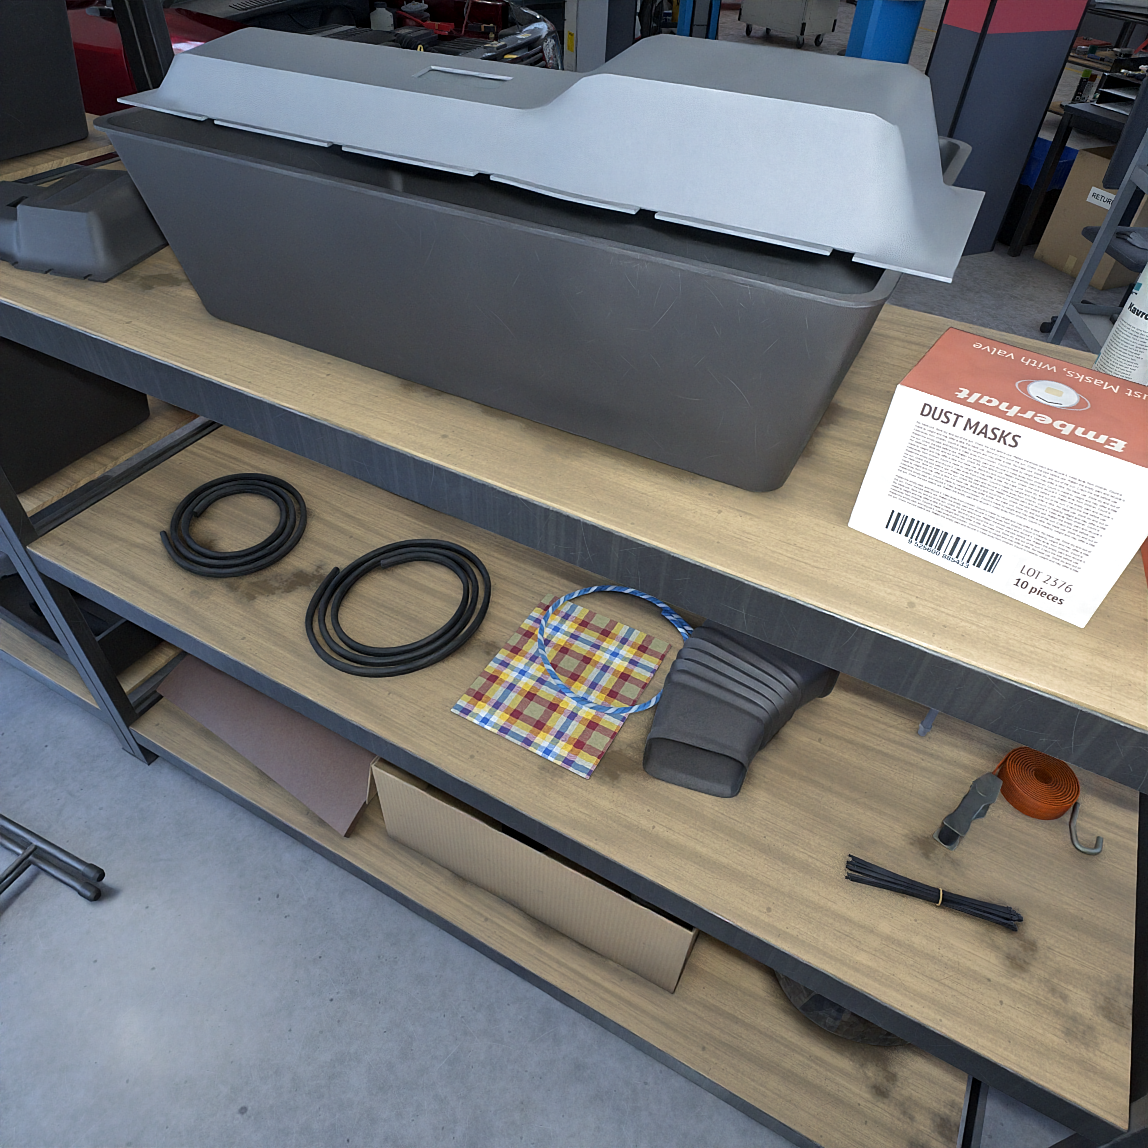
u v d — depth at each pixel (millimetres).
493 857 1462
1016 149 4123
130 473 1652
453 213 653
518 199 1103
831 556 673
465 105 711
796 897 1024
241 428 881
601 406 742
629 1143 1409
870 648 631
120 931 1644
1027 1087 892
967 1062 922
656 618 1375
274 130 785
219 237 831
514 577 1438
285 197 743
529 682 1261
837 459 778
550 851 1638
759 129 607
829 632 641
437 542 1478
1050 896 1035
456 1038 1521
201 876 1735
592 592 1417
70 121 1397
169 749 1791
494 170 712
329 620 1347
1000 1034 913
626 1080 1480
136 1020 1525
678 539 683
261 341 911
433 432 788
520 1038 1525
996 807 1128
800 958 972
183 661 1884
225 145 929
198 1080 1456
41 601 1587
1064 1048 905
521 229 632
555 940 1514
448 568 1449
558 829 1084
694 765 1156
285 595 1386
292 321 876
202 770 1755
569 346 708
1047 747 603
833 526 702
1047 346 968
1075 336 3782
